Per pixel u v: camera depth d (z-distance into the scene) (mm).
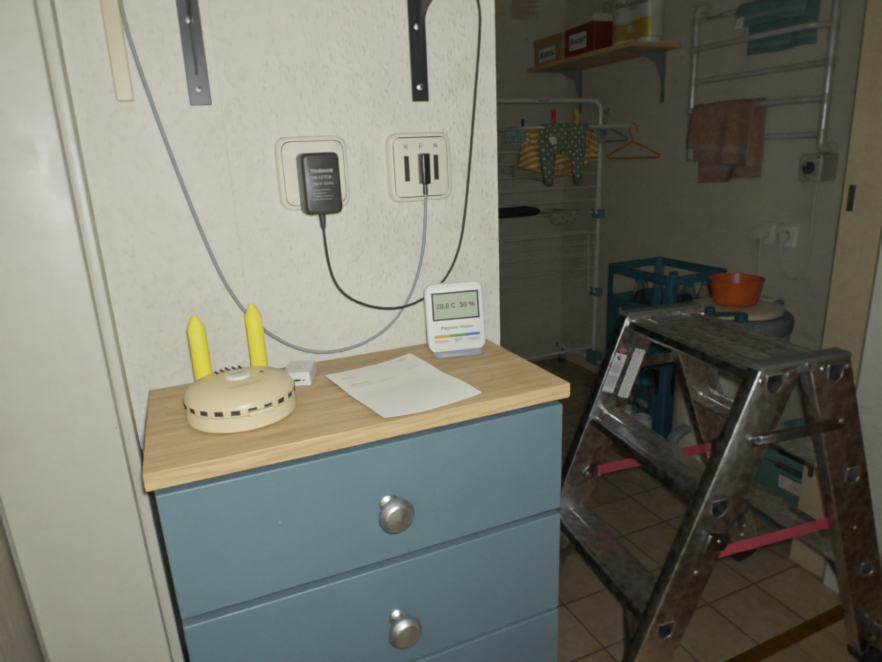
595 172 2783
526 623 696
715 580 1620
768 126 2057
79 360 515
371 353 752
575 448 1431
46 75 457
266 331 692
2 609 500
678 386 2067
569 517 1440
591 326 3162
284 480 532
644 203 2667
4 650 491
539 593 692
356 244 731
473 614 660
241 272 686
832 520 1180
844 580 1237
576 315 3271
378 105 700
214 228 663
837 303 1454
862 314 1402
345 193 697
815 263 1978
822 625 1441
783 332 1850
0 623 492
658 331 1285
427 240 766
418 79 707
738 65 2125
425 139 719
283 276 706
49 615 558
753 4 1952
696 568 1087
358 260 737
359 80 685
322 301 732
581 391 2945
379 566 600
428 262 774
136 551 576
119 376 544
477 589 653
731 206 2249
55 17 471
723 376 1903
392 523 550
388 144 706
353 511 568
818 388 1053
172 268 656
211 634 541
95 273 516
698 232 2413
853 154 1364
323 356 749
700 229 2401
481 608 662
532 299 3301
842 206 1406
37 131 463
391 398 604
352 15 664
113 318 545
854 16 1741
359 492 565
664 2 2383
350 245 728
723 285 1916
